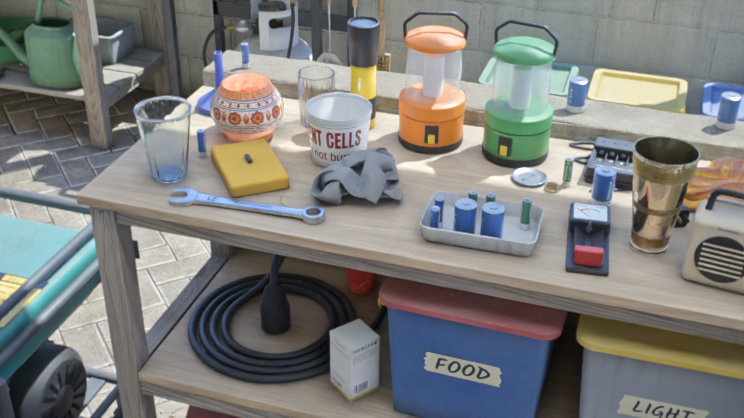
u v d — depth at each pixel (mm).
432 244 1410
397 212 1486
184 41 3926
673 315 1293
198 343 1752
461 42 1578
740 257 1278
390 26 3614
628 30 3347
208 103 1770
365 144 1602
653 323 1328
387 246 1404
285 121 1755
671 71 3371
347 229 1442
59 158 3562
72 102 3986
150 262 2986
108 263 1589
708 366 1353
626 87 3177
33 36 3509
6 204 3273
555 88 3163
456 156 1646
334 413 1619
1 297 1855
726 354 1375
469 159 1638
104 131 3581
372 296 1904
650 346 1386
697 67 3336
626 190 1550
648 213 1351
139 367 1707
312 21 3202
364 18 1664
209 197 1501
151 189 1537
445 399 1566
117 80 3668
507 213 1466
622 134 1682
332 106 1641
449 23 3536
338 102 1639
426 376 1551
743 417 1399
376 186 1472
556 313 1450
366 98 1692
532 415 1524
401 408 1612
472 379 1521
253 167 1553
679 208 1352
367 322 1833
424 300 1474
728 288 1312
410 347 1527
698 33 3278
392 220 1466
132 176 1572
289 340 1783
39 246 2010
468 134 1719
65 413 2071
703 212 1293
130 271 1616
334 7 3646
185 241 3091
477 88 1819
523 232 1435
